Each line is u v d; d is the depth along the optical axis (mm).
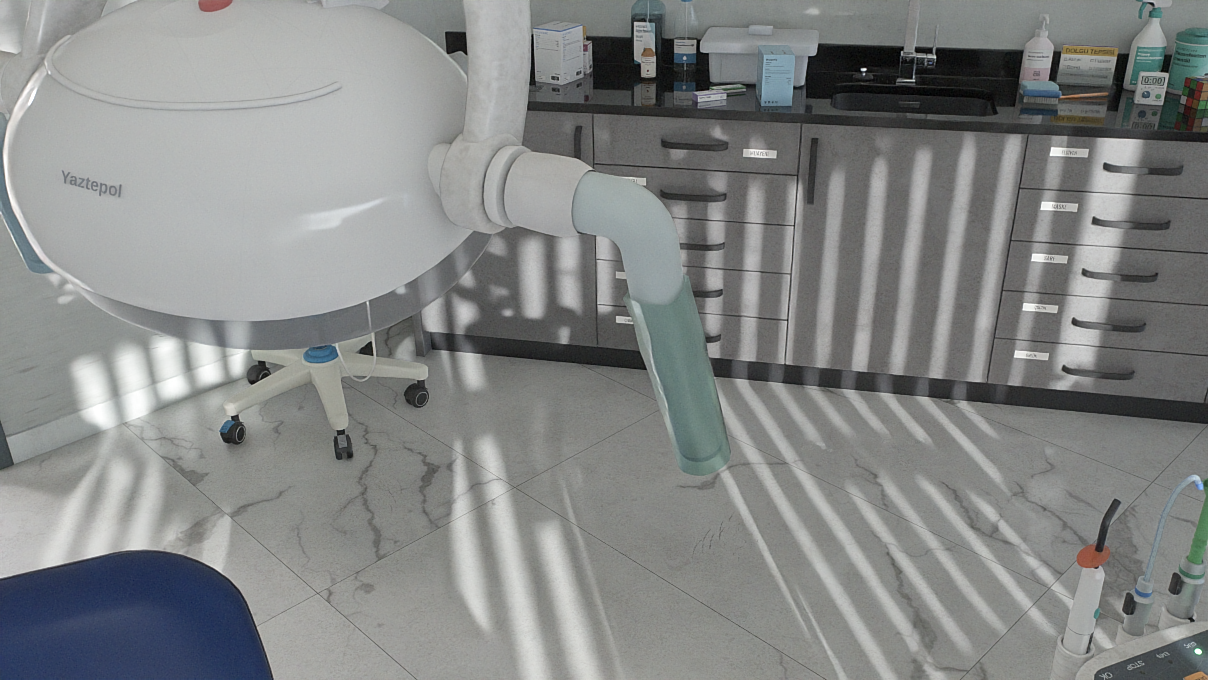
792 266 3142
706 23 3377
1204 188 2793
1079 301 2999
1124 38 3132
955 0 3187
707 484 2900
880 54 3281
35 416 3045
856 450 3039
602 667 2299
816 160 2955
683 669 2290
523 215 443
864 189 2993
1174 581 1219
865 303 3143
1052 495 2834
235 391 3388
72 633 697
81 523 2780
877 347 3197
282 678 2282
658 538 2693
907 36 3160
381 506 2830
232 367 3429
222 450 3083
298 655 2343
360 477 2951
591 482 2916
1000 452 3021
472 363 3534
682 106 2999
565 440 3106
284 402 3323
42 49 560
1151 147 2777
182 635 726
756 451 3042
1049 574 2551
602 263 3274
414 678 2277
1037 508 2784
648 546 2665
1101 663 1170
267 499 2865
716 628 2401
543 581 2552
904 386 3300
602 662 2312
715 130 3012
